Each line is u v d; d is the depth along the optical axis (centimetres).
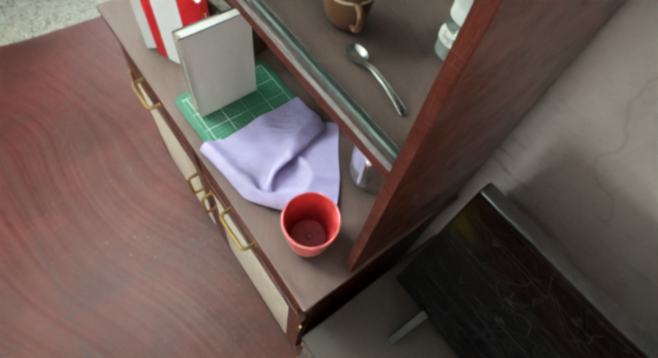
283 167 83.4
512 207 50.0
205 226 157.6
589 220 63.1
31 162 164.0
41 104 178.3
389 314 89.0
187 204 161.5
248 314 142.9
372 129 46.1
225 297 145.1
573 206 64.3
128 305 140.6
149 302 141.8
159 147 173.3
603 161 56.5
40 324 135.2
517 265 52.0
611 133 53.7
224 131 86.3
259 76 95.1
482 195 50.9
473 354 74.9
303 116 89.4
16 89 180.9
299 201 71.4
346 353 84.2
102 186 161.8
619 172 55.4
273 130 86.7
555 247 47.8
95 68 191.3
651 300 61.7
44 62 190.0
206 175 97.6
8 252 145.7
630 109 50.4
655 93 47.5
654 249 57.1
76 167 164.9
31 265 144.2
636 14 45.4
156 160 170.1
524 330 57.8
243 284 147.9
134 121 178.7
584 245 66.3
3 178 159.5
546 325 53.1
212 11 93.2
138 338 135.8
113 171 165.6
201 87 80.6
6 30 197.2
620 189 56.5
